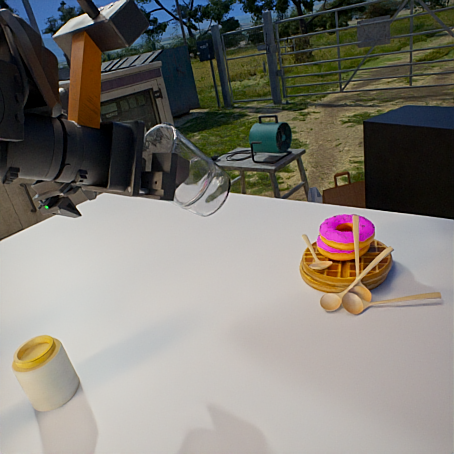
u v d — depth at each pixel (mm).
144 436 540
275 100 7622
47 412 611
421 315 648
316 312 703
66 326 811
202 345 682
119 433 552
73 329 797
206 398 579
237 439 510
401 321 644
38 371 582
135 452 520
